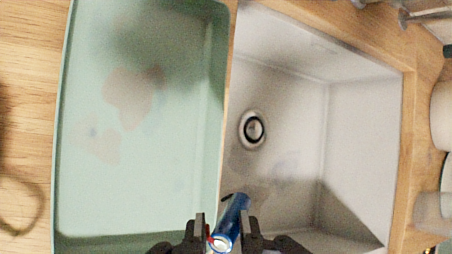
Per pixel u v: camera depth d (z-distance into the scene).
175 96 0.422
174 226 0.421
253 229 0.255
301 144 0.963
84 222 0.355
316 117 1.001
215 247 0.256
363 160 0.916
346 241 0.869
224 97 0.427
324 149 1.018
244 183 0.843
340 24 0.629
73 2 0.340
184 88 0.429
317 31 0.647
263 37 0.688
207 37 0.447
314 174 0.999
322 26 0.625
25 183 0.322
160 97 0.410
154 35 0.404
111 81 0.374
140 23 0.393
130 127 0.388
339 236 0.922
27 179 0.323
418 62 0.844
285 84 0.924
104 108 0.370
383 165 0.868
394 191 0.841
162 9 0.409
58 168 0.339
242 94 0.837
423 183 0.870
